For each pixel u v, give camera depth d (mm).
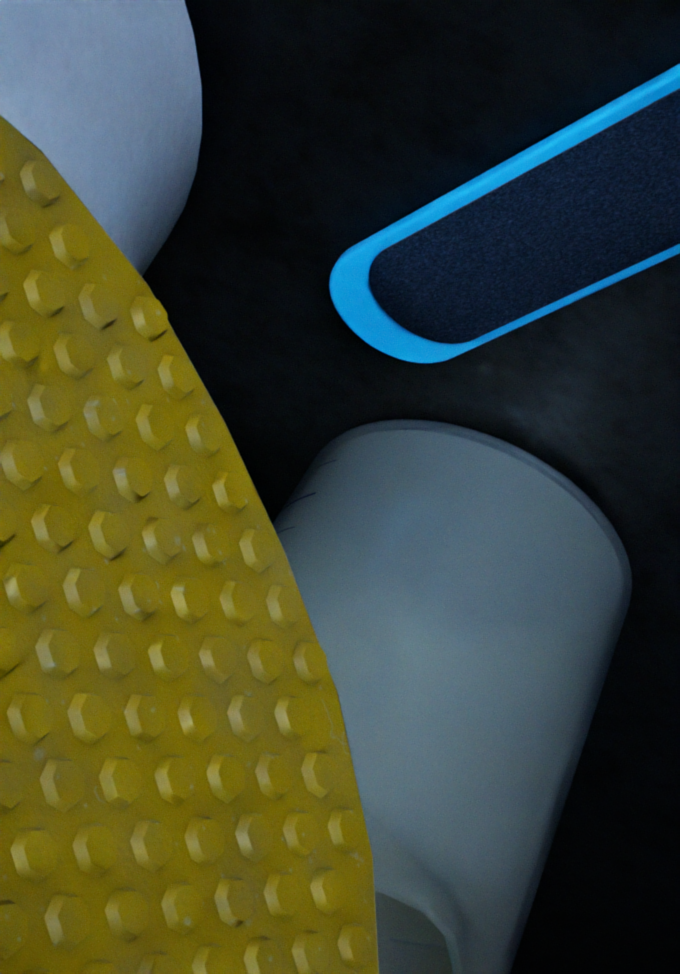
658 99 261
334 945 124
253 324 338
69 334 119
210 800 119
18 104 244
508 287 299
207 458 127
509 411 328
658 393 310
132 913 110
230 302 336
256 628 127
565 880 445
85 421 119
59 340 119
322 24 280
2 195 118
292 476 367
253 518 130
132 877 112
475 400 329
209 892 116
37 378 116
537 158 277
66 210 123
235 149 307
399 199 300
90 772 111
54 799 108
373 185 300
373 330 320
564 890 449
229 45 290
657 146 266
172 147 283
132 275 126
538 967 485
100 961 107
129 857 112
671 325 297
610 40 262
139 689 116
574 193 279
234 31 288
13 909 103
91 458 117
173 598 121
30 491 113
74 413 118
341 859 127
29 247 119
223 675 122
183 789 116
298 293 327
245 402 356
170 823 115
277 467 367
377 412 342
